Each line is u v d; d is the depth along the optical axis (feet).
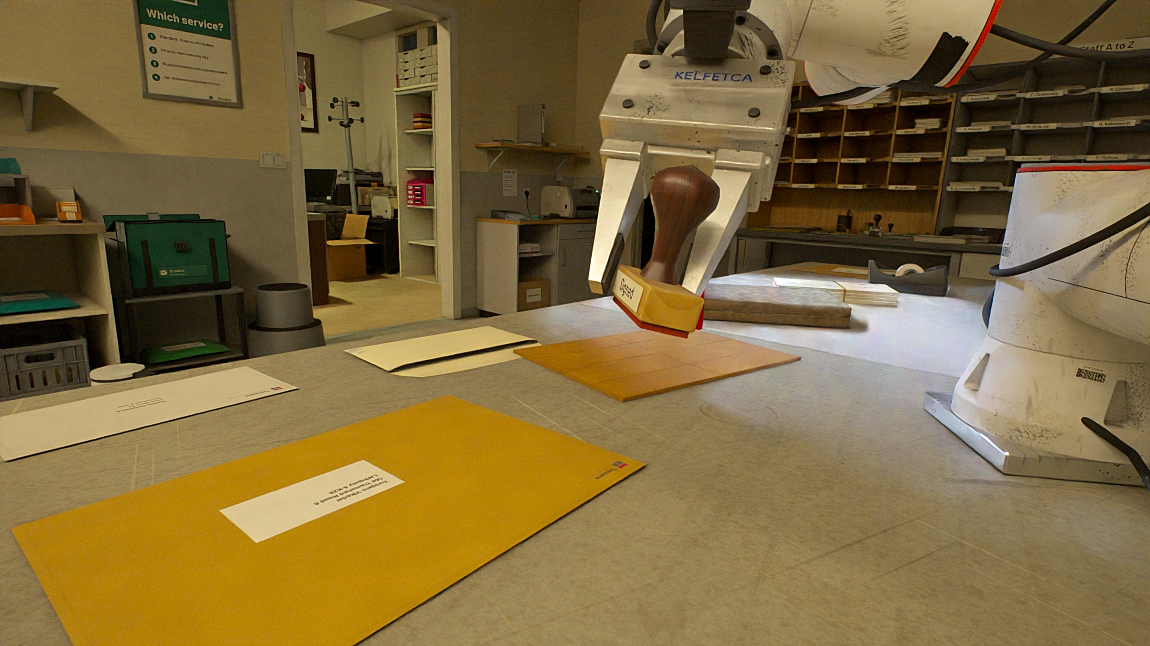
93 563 1.035
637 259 16.440
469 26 13.885
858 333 3.007
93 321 8.954
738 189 0.976
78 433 1.570
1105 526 1.270
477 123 14.507
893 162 10.850
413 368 2.230
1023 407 1.536
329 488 1.312
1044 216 1.488
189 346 9.727
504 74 14.861
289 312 10.608
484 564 1.082
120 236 8.885
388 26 21.727
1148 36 8.495
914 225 11.587
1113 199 1.272
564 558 1.106
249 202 11.038
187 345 9.792
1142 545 1.203
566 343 2.598
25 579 1.007
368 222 22.263
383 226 21.726
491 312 15.067
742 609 0.984
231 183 10.764
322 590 0.984
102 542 1.095
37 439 1.528
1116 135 9.508
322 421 1.711
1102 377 1.453
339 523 1.177
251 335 10.586
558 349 2.497
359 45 23.704
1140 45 8.430
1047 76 9.968
